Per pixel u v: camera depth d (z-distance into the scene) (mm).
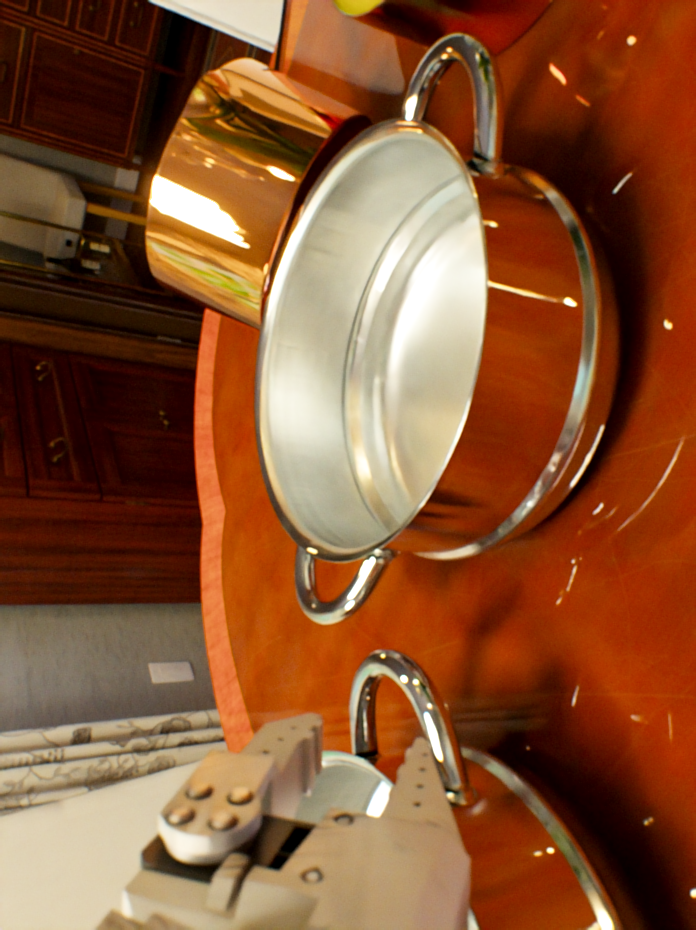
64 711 1817
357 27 596
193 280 470
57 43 3477
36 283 2682
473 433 296
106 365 2571
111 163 3829
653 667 314
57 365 2443
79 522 1920
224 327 792
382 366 495
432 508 315
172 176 434
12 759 1488
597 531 346
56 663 1934
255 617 659
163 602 2180
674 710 304
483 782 325
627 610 328
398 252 462
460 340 442
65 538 1929
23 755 1499
